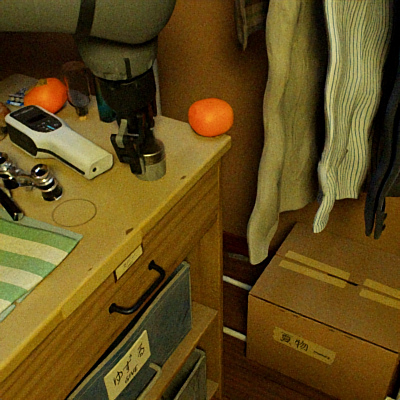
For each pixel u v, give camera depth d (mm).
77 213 819
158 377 1062
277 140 950
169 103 1689
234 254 1906
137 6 598
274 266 1392
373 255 1426
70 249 747
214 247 1145
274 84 883
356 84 865
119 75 710
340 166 1043
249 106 1557
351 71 847
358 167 1061
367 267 1393
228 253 1912
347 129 916
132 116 779
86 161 822
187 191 897
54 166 907
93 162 818
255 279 1825
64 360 755
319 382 1396
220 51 1499
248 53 1463
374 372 1276
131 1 590
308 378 1408
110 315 827
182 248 979
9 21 550
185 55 1560
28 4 541
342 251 1435
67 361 762
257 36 1422
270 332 1373
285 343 1369
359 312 1284
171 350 1161
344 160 1038
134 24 612
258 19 980
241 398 1496
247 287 1679
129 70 703
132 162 812
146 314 1002
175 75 1617
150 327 1036
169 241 925
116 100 755
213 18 1452
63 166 908
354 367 1299
